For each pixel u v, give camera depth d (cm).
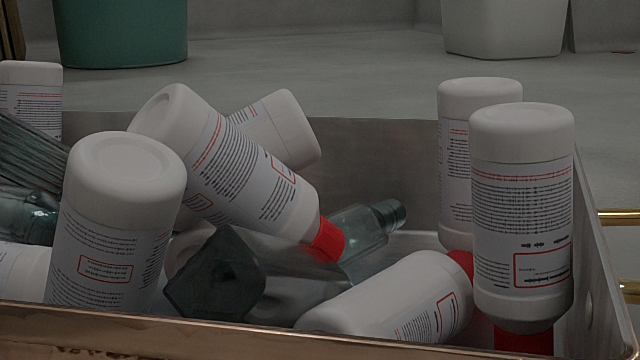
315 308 32.9
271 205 36.8
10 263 39.6
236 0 210.7
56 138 56.9
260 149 37.3
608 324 24.7
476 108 40.1
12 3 160.0
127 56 150.1
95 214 28.4
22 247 40.7
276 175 37.1
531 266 33.6
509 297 34.3
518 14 150.1
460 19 158.0
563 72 134.7
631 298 30.6
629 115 96.5
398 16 227.1
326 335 22.5
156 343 23.9
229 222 36.8
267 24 215.1
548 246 33.4
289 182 37.7
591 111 99.4
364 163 54.8
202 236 42.8
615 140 83.2
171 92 35.2
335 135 54.9
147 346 24.0
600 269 27.6
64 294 30.6
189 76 138.7
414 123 53.4
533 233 33.1
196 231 43.0
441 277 36.8
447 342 39.1
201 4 207.9
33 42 196.2
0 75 55.4
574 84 121.4
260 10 213.5
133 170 29.5
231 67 149.8
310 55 166.9
